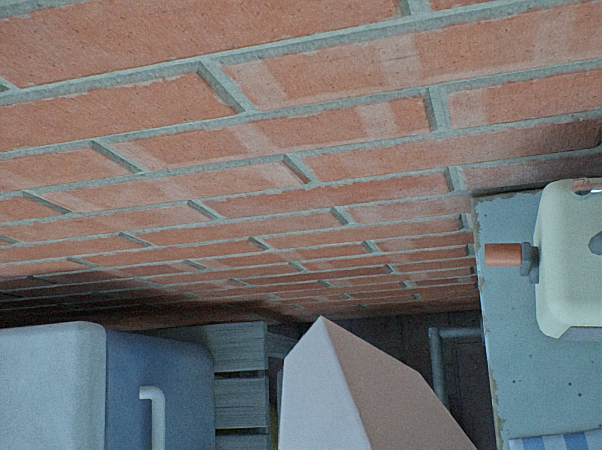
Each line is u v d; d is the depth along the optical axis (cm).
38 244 67.2
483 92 37.5
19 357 74.7
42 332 74.8
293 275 89.4
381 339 140.3
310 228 65.5
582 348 50.4
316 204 57.6
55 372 73.0
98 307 111.1
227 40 31.1
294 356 6.4
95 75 34.4
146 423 83.9
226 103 37.5
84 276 83.9
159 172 48.8
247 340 105.9
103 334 76.7
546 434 49.7
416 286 103.2
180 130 41.2
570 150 47.2
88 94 35.6
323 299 111.9
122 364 80.3
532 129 43.2
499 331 52.3
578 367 50.2
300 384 5.8
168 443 88.6
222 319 132.3
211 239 68.1
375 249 77.7
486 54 33.3
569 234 39.7
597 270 38.8
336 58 33.1
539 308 45.7
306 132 42.0
